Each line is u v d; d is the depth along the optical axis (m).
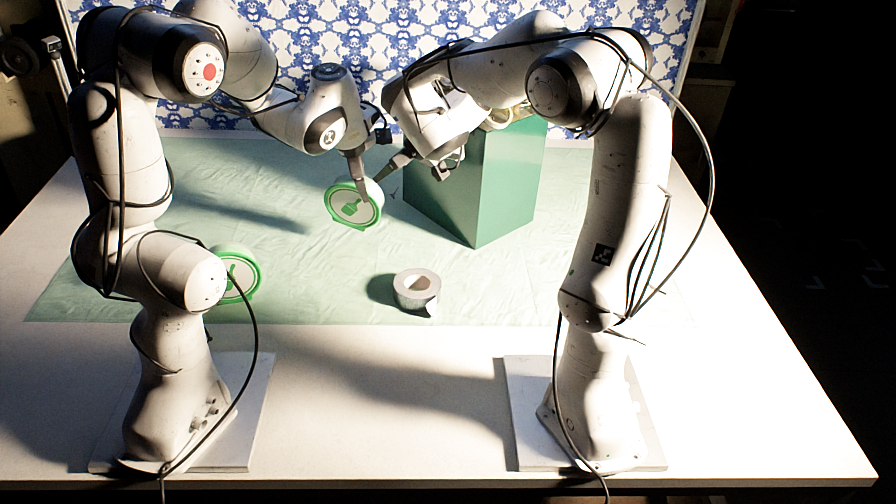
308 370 1.310
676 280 1.605
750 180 3.552
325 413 1.227
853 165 3.754
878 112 4.389
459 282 1.555
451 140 1.205
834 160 3.792
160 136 2.061
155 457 1.088
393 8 1.904
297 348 1.357
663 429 1.236
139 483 1.105
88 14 0.870
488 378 1.317
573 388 1.148
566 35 0.894
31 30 2.036
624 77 0.873
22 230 1.635
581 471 1.131
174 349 1.049
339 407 1.240
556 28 0.934
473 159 1.526
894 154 3.686
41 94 2.186
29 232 1.629
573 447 1.043
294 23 1.920
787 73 4.895
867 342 2.558
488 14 1.925
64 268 1.524
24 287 1.466
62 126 2.258
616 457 1.142
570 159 2.075
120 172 0.811
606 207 0.934
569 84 0.840
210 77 0.847
